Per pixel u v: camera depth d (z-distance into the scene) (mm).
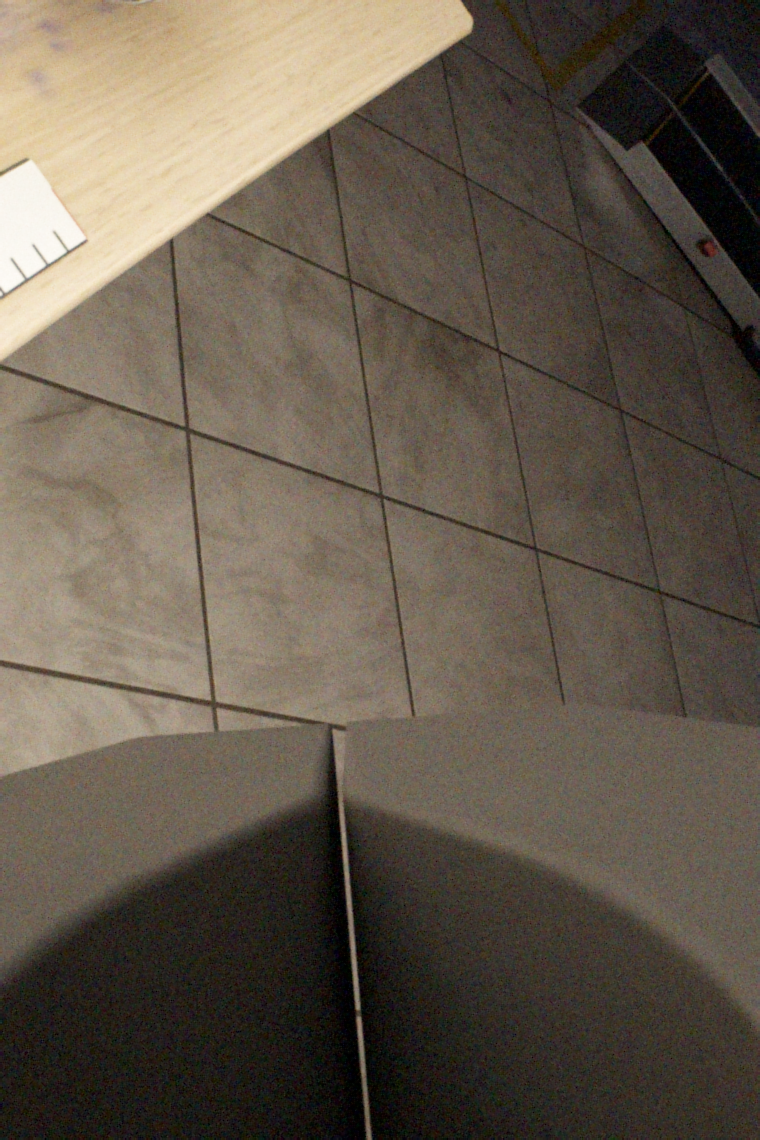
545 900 52
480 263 2384
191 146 472
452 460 2129
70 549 1555
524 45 2808
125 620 1577
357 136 2249
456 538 2070
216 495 1747
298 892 64
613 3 3241
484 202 2466
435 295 2251
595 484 2405
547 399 2387
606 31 3143
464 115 2526
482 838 55
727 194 3152
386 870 63
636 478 2516
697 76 3344
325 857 67
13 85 421
